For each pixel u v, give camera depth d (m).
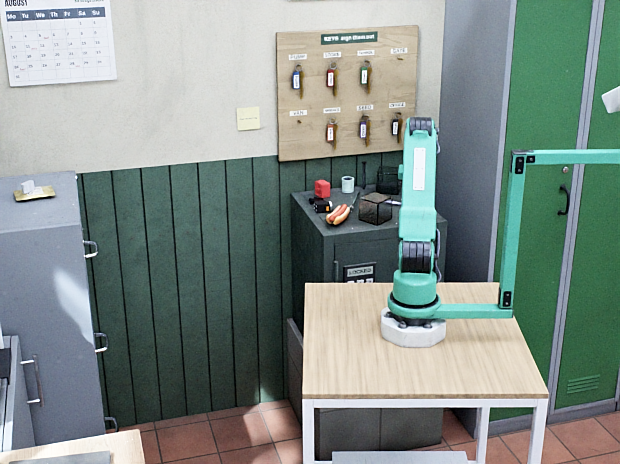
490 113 2.650
